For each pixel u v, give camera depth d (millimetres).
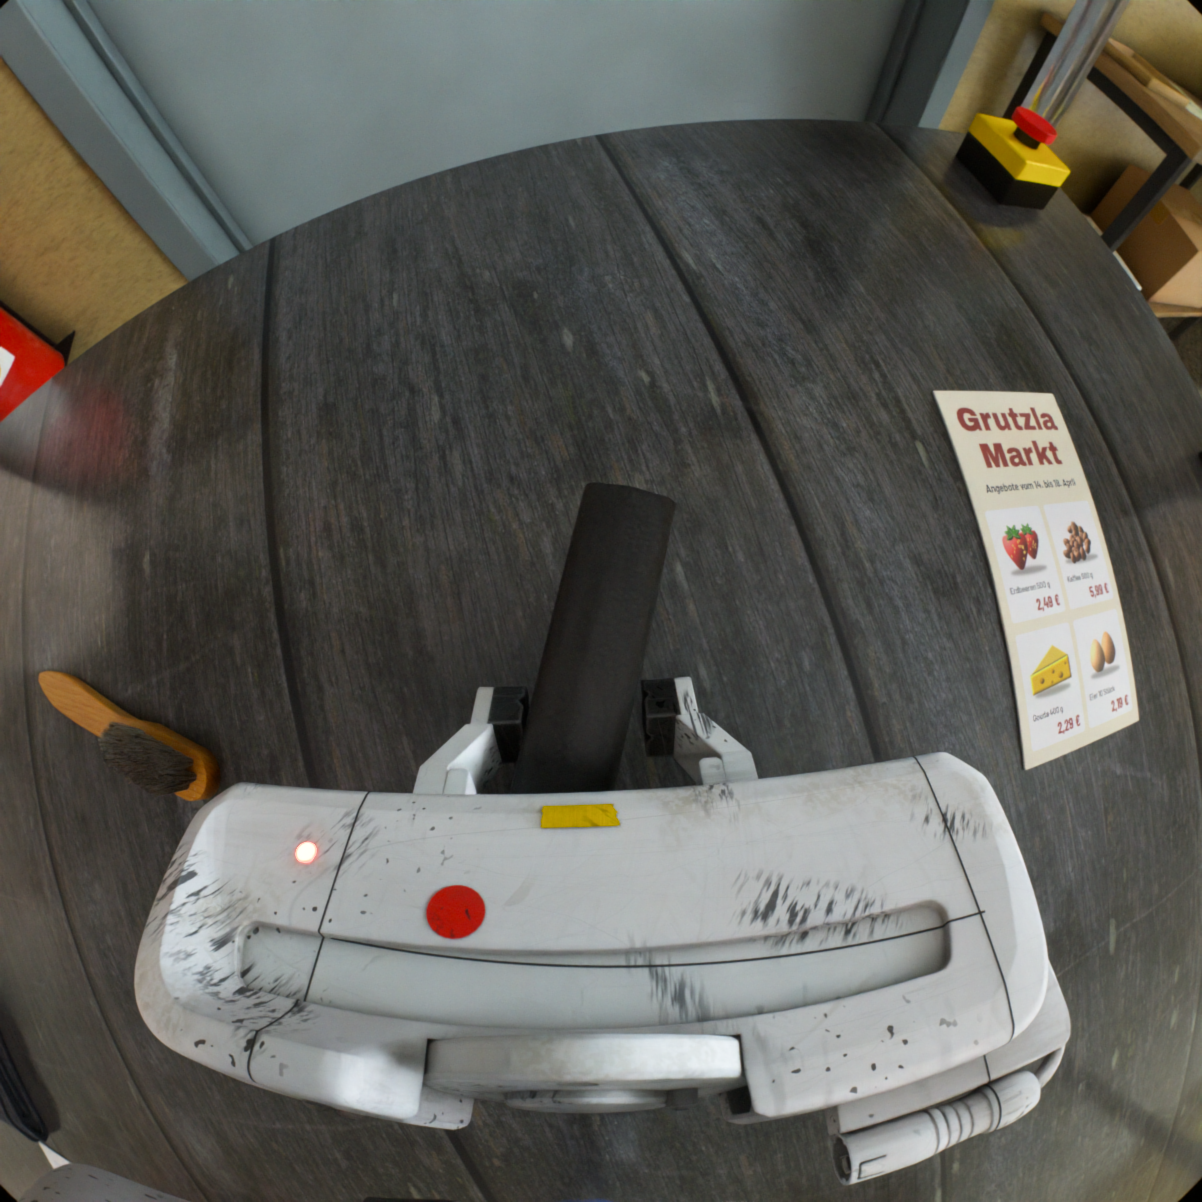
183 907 84
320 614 246
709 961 85
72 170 281
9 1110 133
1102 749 215
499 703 155
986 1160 159
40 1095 167
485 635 241
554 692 146
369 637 243
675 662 236
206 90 347
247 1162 175
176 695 240
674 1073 60
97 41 191
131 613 251
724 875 98
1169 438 252
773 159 305
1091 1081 163
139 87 285
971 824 98
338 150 523
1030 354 266
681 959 86
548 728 144
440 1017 77
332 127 485
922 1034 64
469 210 299
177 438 274
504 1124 189
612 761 143
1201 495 242
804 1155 177
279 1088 55
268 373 279
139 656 246
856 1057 63
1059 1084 167
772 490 251
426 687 238
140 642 247
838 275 279
